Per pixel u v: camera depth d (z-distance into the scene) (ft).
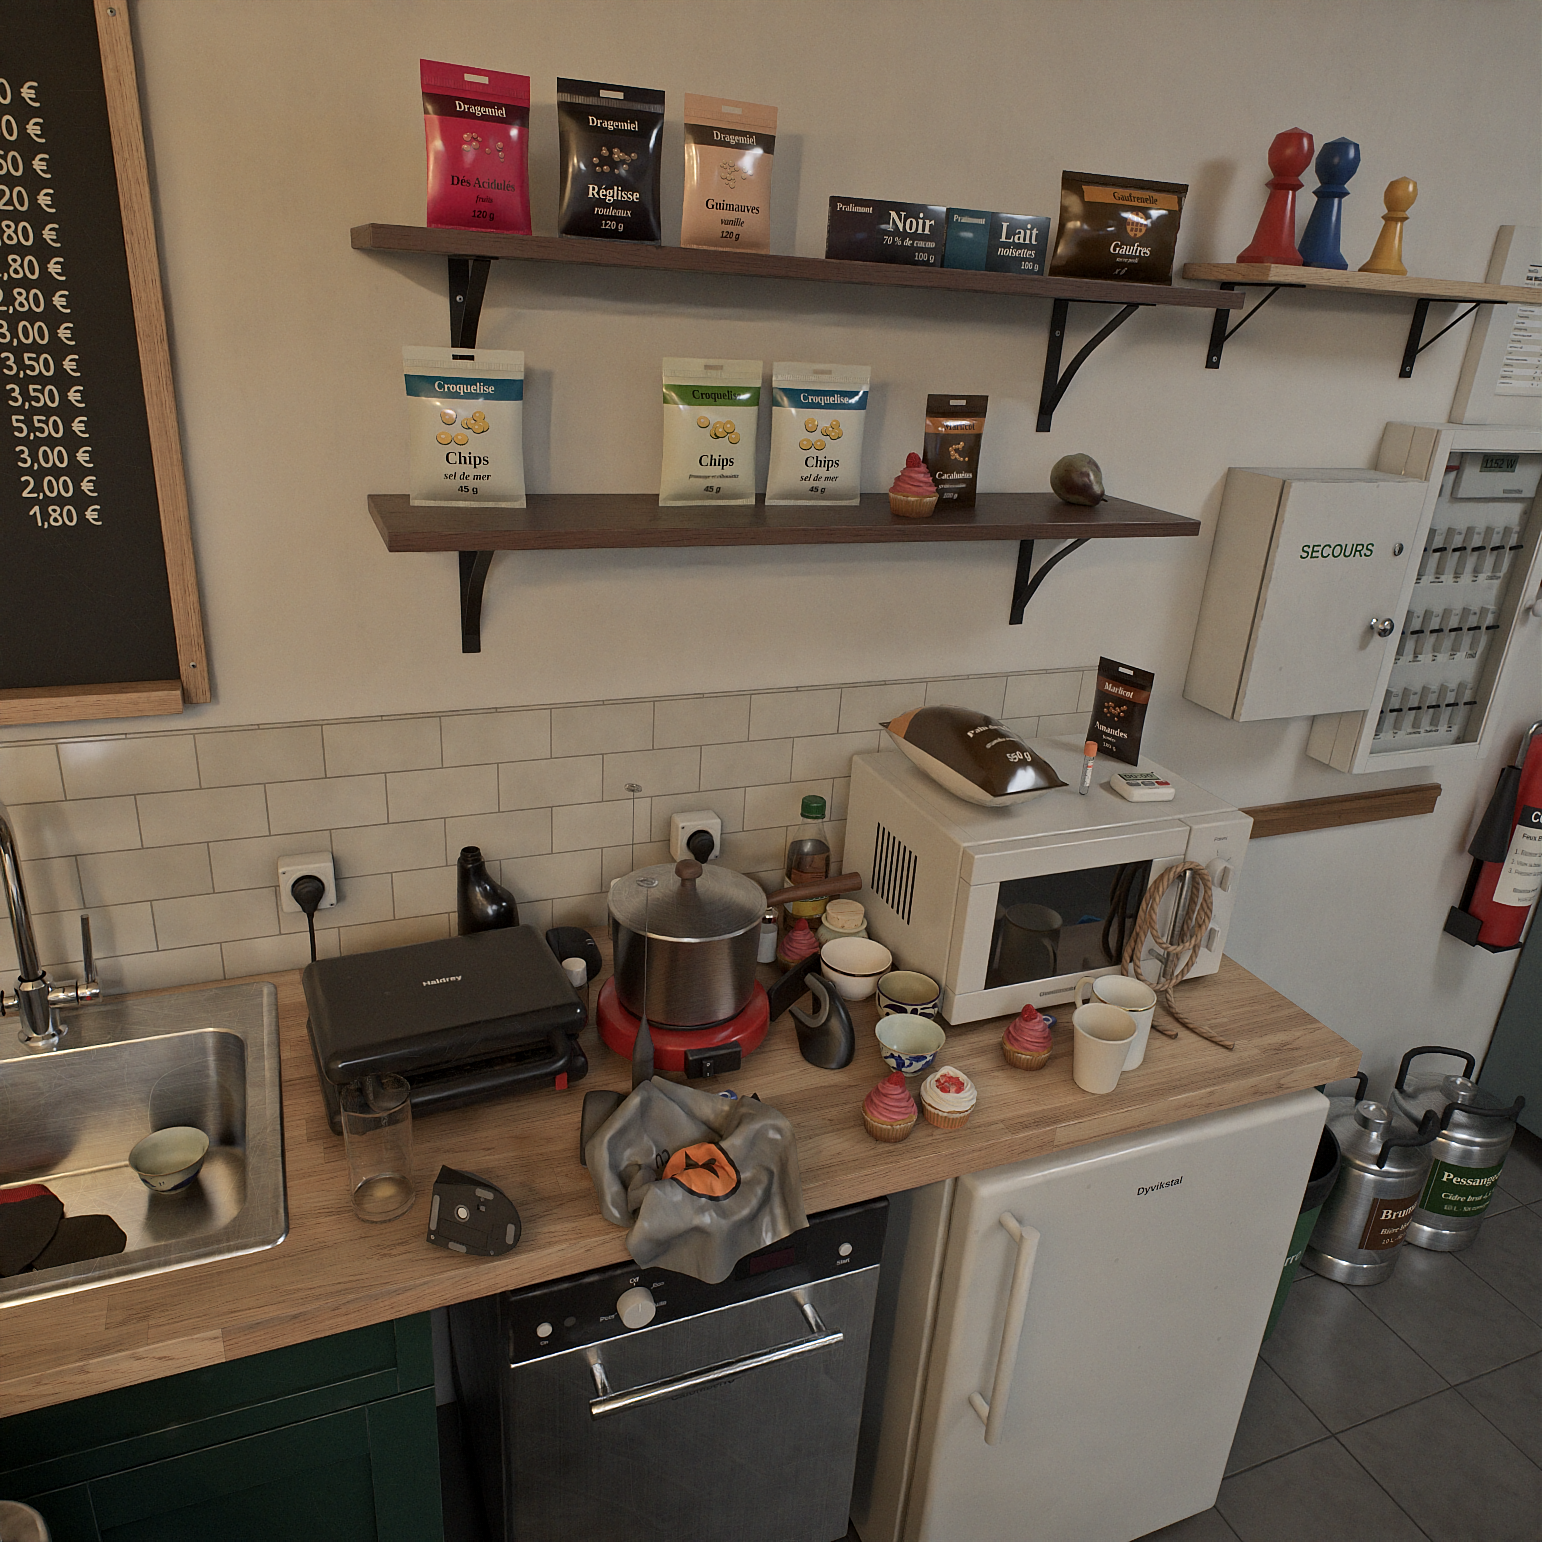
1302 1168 5.428
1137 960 5.342
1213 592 6.606
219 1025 4.964
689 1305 4.430
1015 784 5.102
